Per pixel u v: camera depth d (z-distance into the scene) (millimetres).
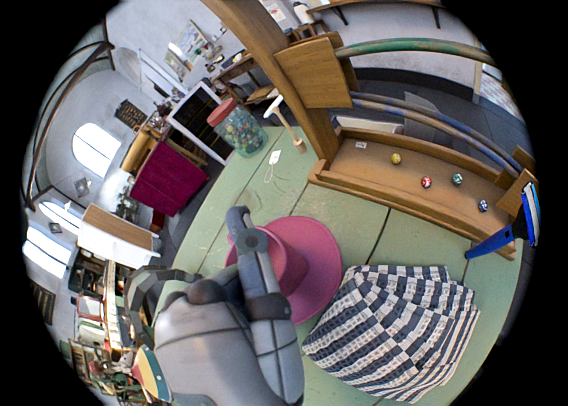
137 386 381
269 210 291
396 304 111
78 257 1909
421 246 144
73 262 1632
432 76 617
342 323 123
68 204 1510
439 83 614
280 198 289
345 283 140
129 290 202
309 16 678
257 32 84
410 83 870
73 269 1479
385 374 73
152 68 2195
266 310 59
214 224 361
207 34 1231
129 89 3471
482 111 362
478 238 86
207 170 1962
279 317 58
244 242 80
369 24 564
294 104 156
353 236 199
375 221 190
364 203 208
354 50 72
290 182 292
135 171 1342
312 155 292
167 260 1687
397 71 857
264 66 117
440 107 660
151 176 1374
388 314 109
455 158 122
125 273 3187
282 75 123
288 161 318
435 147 140
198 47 1465
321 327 136
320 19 736
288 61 107
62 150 1754
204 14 835
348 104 125
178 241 1679
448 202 127
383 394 69
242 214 92
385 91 1009
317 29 871
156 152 1226
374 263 171
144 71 2354
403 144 180
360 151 226
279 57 106
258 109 2002
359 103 122
